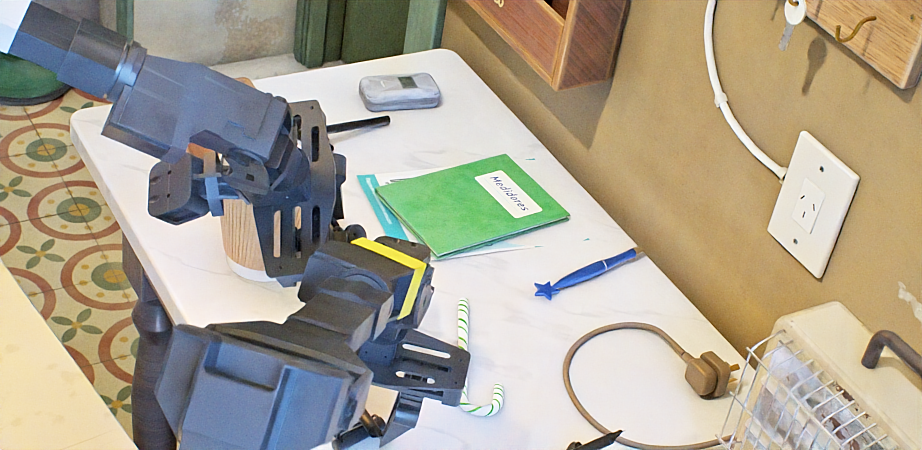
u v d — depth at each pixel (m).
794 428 1.175
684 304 1.480
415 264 1.076
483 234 1.505
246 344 0.789
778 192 1.357
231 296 1.395
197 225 1.472
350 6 3.142
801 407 1.118
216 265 1.428
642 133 1.524
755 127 1.366
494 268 1.483
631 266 1.517
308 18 3.134
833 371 1.129
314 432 0.776
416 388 1.176
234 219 1.366
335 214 1.250
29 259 2.590
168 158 1.031
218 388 0.763
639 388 1.374
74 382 1.239
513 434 1.304
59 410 1.212
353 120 1.656
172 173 1.138
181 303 1.378
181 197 1.123
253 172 1.059
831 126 1.277
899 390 1.119
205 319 1.366
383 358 1.178
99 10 3.172
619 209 1.591
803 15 1.216
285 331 0.875
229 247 1.403
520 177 1.596
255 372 0.785
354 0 3.119
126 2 2.956
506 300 1.447
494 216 1.533
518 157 1.643
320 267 1.028
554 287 1.462
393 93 1.668
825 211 1.295
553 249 1.521
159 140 1.006
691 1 1.409
